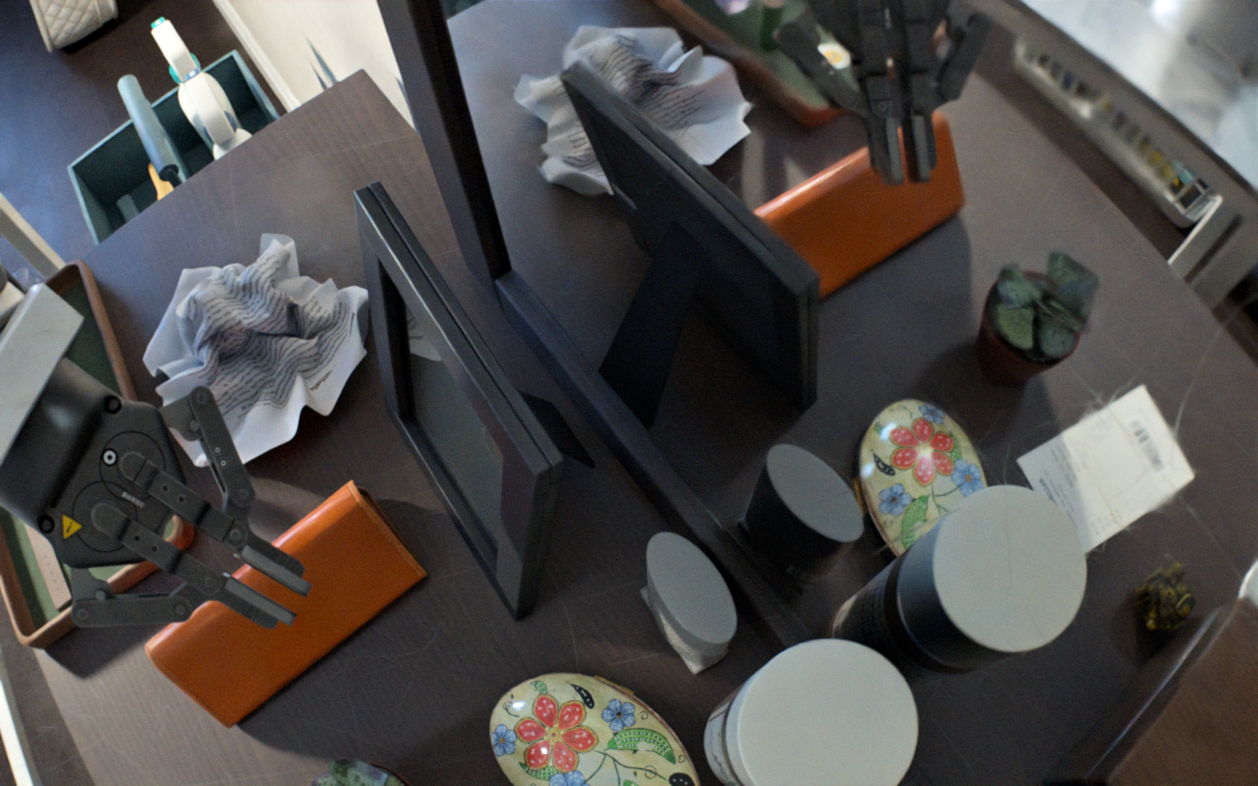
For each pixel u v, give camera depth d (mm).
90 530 348
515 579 471
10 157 1771
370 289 460
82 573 349
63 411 328
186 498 370
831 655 307
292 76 1427
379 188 403
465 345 369
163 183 1065
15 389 275
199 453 579
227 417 588
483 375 364
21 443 314
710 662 484
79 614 338
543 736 475
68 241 1654
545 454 351
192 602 374
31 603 536
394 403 546
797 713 300
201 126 992
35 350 281
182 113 1078
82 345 613
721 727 368
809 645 309
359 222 415
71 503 345
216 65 1055
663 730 482
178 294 606
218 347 577
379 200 400
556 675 500
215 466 388
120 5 1952
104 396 353
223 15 1877
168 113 1060
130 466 355
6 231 1157
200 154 1133
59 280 624
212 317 560
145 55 1858
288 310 605
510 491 391
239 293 582
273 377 599
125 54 1868
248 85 1122
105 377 601
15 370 275
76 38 1818
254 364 594
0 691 1098
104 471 355
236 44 1841
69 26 1747
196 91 861
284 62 1413
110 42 1894
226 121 864
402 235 392
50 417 323
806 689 303
